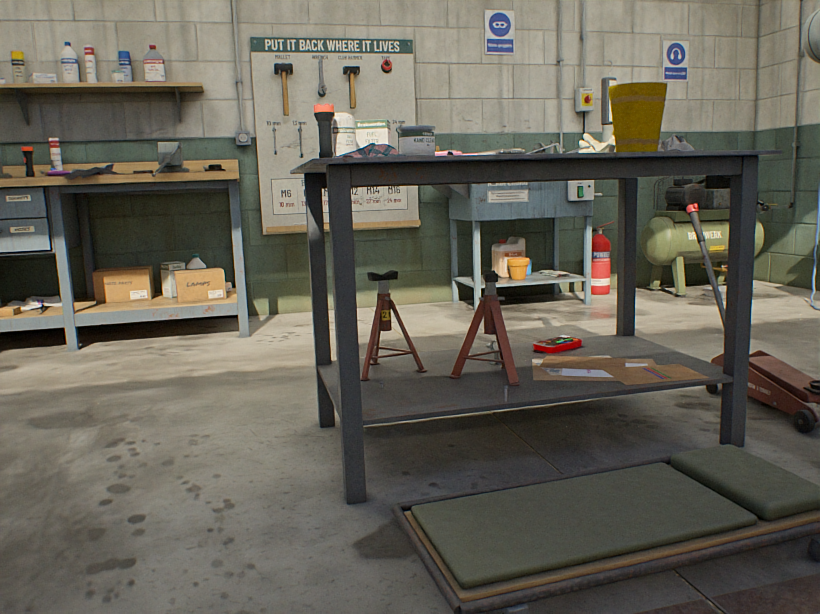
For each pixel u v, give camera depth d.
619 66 4.756
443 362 2.197
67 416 2.454
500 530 1.335
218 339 3.712
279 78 4.192
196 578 1.379
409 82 4.391
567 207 4.216
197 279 3.800
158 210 4.161
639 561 1.258
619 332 2.501
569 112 4.714
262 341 3.623
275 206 4.307
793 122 4.727
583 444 2.030
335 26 4.248
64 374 3.062
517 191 4.119
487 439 2.099
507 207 4.120
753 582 1.295
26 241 3.388
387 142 1.992
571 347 2.324
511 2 4.498
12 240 3.371
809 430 2.028
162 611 1.270
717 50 4.919
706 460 1.587
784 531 1.314
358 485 1.688
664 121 4.903
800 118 4.667
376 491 1.760
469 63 4.493
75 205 3.942
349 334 1.622
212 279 3.830
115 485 1.840
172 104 4.086
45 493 1.805
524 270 4.381
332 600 1.291
